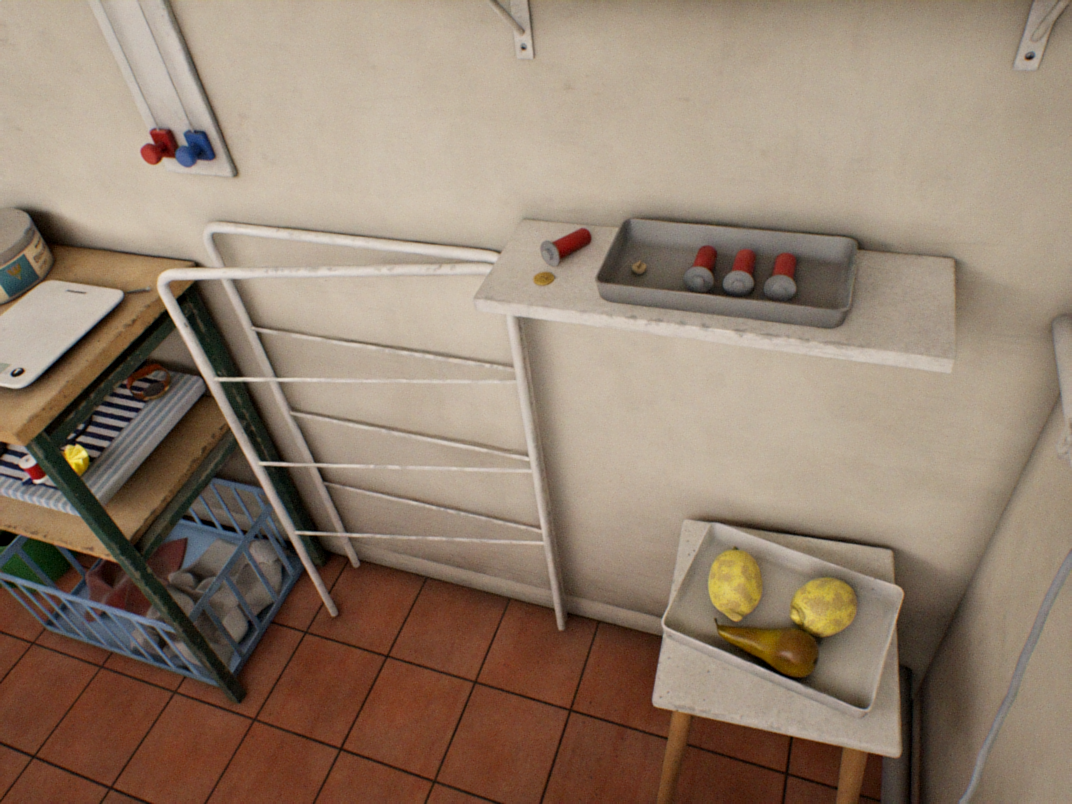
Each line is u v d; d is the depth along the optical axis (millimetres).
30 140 1239
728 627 1102
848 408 1058
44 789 1544
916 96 768
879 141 809
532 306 891
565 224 1002
